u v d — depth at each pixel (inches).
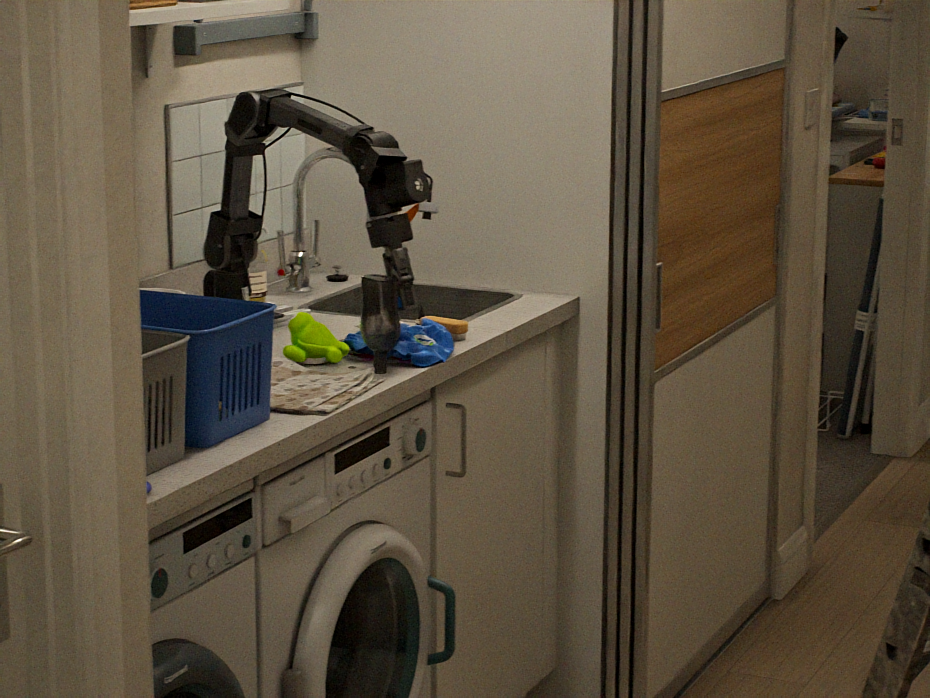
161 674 109.70
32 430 87.57
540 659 164.96
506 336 148.06
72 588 88.97
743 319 179.23
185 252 153.50
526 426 157.37
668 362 162.19
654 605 165.01
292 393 128.59
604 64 155.85
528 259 161.99
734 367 178.86
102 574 89.86
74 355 86.68
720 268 172.29
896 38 235.30
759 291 183.61
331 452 128.56
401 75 163.45
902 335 241.76
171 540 112.19
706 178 166.41
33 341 86.55
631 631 163.31
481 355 144.28
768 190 183.05
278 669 125.19
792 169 186.98
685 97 159.59
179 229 152.43
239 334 118.46
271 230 164.90
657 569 164.80
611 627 163.68
